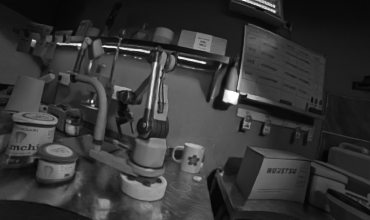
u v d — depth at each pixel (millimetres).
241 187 622
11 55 871
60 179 301
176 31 1000
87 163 480
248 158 671
